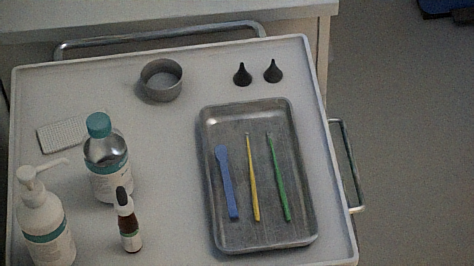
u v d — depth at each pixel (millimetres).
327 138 1328
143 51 1445
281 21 1531
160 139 1354
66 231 1184
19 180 1095
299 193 1285
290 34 1455
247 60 1442
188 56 1451
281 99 1360
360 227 2221
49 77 1436
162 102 1397
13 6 1517
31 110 1397
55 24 1488
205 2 1506
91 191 1303
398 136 2382
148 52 1444
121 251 1242
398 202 2260
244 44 1453
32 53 1539
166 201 1288
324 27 1553
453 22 2618
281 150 1332
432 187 2282
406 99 2455
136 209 1282
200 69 1434
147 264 1228
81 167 1329
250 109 1368
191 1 1508
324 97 1689
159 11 1497
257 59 1442
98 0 1518
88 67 1445
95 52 1549
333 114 2434
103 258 1236
